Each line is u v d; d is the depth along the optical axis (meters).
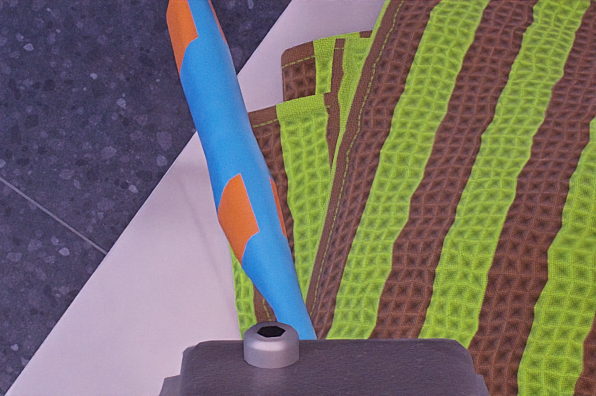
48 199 1.572
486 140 0.515
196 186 0.572
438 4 0.567
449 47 0.550
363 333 0.492
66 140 1.585
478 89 0.535
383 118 0.538
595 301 0.462
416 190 0.512
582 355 0.453
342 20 0.581
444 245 0.490
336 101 0.554
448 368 0.160
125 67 1.597
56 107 1.594
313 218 0.543
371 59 0.556
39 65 1.607
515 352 0.461
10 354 1.539
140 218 0.571
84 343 0.563
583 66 0.536
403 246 0.499
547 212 0.482
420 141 0.526
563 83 0.529
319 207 0.544
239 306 0.550
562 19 0.561
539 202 0.486
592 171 0.488
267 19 1.593
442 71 0.544
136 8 1.611
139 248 0.569
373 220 0.514
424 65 0.547
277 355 0.161
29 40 1.614
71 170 1.577
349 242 0.515
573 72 0.534
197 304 0.562
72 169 1.577
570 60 0.540
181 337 0.560
